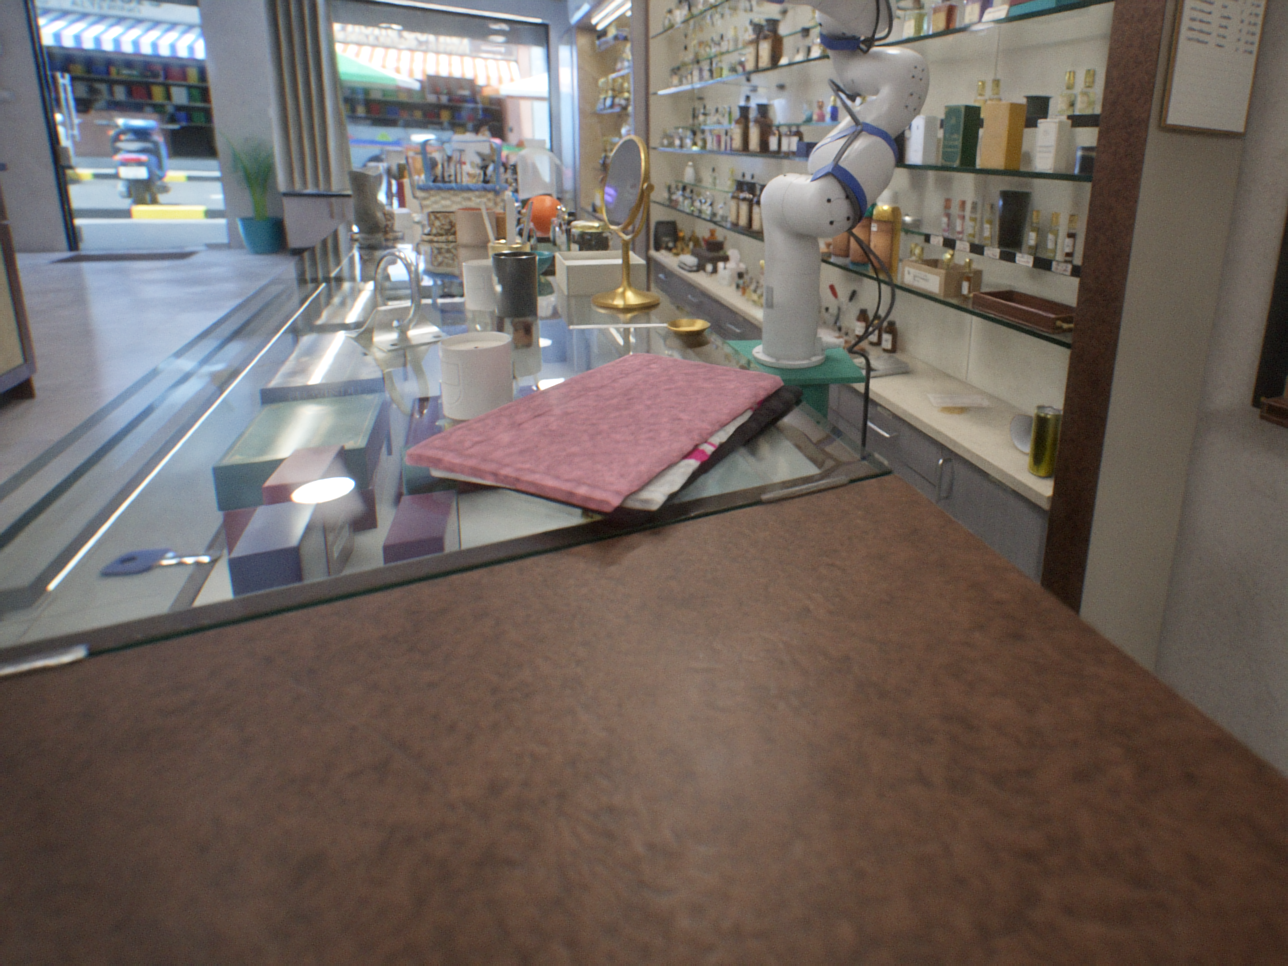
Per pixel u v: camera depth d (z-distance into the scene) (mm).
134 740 264
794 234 1081
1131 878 234
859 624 353
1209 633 1270
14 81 5086
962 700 307
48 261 5015
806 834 243
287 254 5805
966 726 293
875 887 226
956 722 295
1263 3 1089
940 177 1903
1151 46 1017
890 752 278
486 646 323
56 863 220
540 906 215
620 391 599
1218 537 1244
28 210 5256
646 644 331
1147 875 235
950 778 268
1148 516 1253
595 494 424
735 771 266
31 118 5167
